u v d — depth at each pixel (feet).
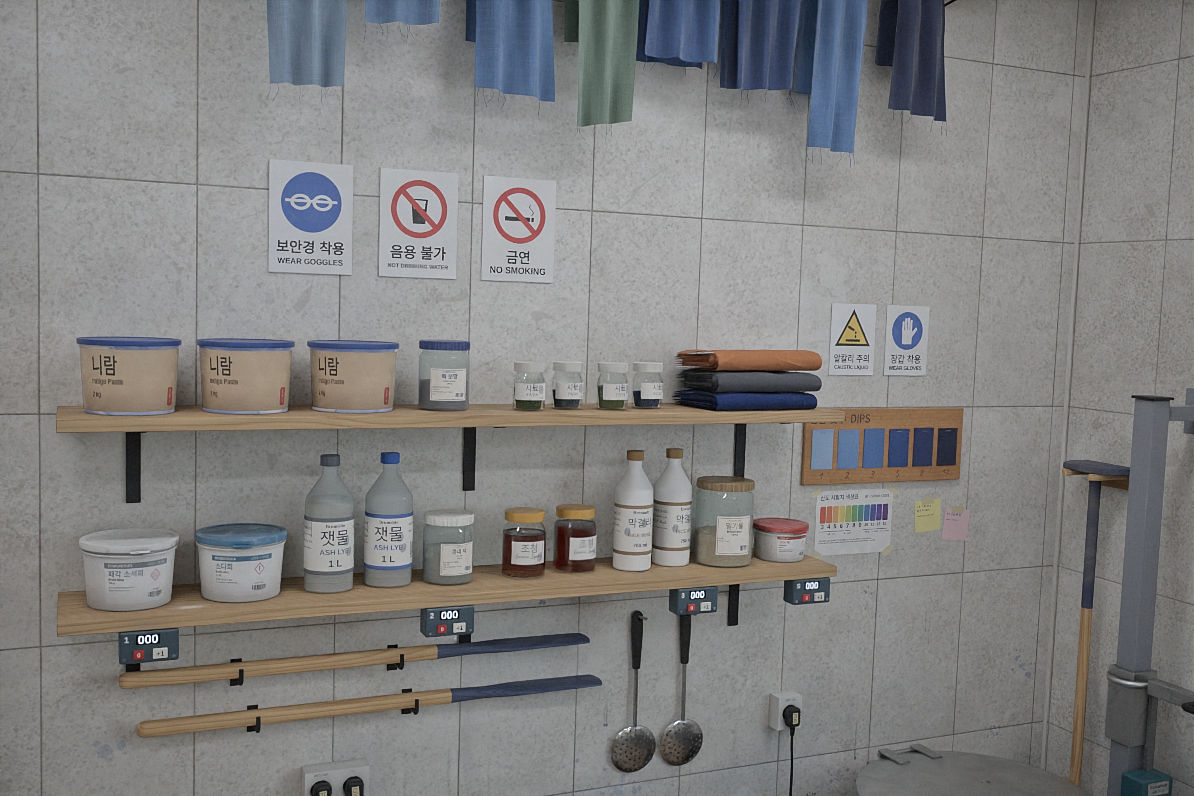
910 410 8.993
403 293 7.362
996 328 9.317
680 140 8.048
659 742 8.397
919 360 9.024
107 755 6.889
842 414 7.954
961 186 9.053
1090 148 9.442
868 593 9.035
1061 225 9.497
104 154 6.604
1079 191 9.532
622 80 7.407
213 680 6.923
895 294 8.891
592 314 7.897
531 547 7.337
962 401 9.241
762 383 7.753
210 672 6.900
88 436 6.698
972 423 9.304
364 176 7.201
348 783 7.295
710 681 8.526
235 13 6.818
